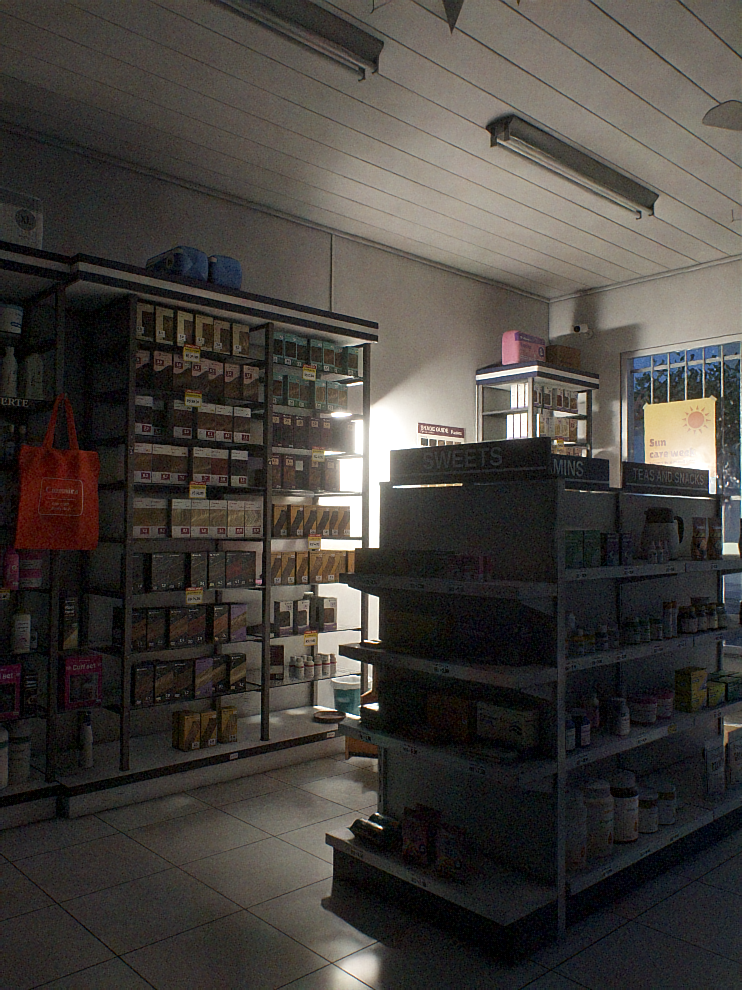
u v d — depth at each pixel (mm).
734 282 5278
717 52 3002
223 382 3840
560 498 2353
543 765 2275
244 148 3804
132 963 2166
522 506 2452
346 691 4589
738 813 3148
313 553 4145
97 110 3462
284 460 4038
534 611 2409
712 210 4509
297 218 4647
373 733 2609
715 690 3183
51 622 3261
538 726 2366
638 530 3343
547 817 2356
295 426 4109
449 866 2337
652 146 3752
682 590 3586
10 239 3235
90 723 3782
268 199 4404
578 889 2348
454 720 2514
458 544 2633
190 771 3570
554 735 2328
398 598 2827
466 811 2578
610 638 2705
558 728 2324
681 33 2888
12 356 3239
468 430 5653
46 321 3681
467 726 2474
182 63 3102
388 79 3205
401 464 2824
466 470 2607
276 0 2662
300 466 4640
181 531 3640
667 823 2780
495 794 2496
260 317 3858
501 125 3515
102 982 2075
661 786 2817
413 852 2450
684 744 3572
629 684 3272
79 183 3809
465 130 3613
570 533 2586
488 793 2515
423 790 2715
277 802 3417
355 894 2577
